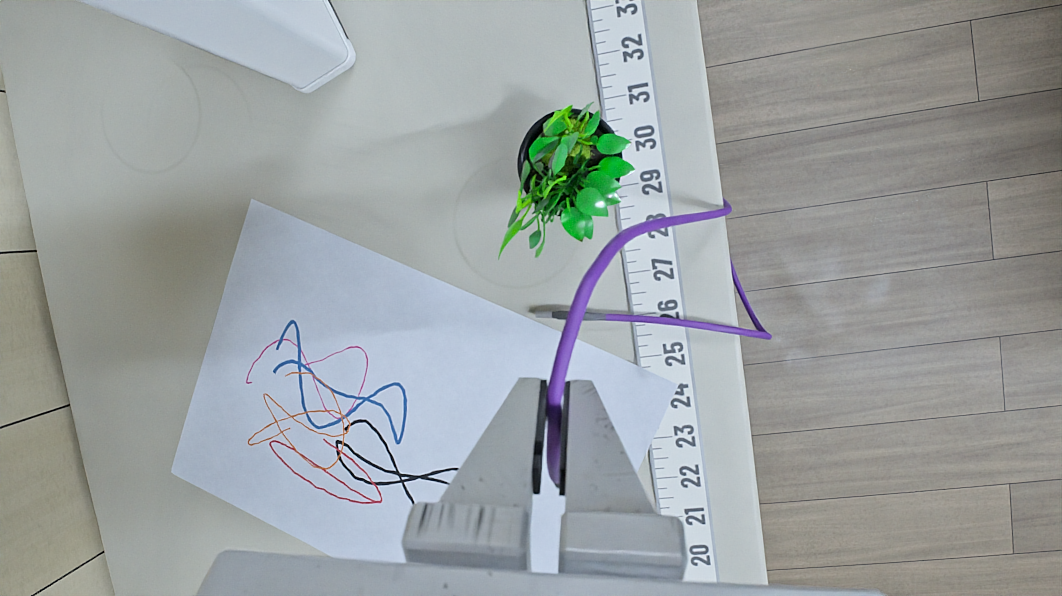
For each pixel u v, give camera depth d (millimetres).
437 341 383
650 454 366
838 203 1166
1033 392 1142
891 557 1222
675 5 338
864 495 1218
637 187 350
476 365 380
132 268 417
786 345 1213
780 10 1146
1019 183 1107
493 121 362
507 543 126
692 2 336
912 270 1157
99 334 428
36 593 409
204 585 115
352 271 387
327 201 386
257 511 420
